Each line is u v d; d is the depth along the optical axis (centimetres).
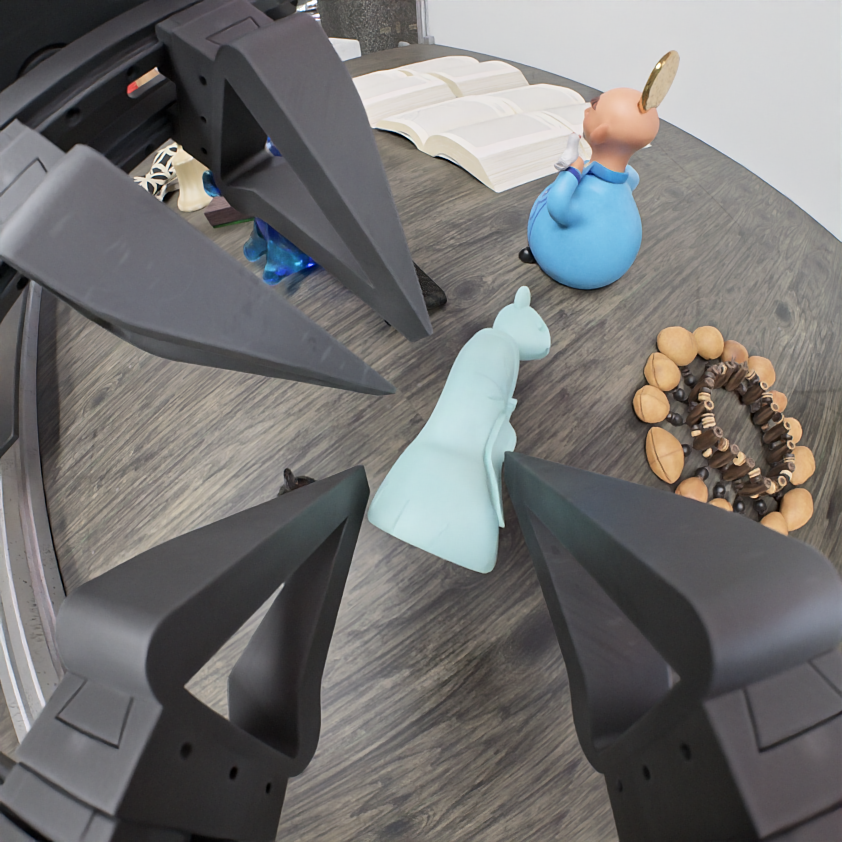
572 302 21.6
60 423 20.7
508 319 10.8
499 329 10.8
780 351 19.7
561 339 20.5
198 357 7.0
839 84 15.6
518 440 18.3
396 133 32.6
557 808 11.0
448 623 15.1
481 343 9.8
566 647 5.8
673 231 24.7
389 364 20.4
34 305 26.2
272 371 7.6
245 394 20.3
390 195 6.6
